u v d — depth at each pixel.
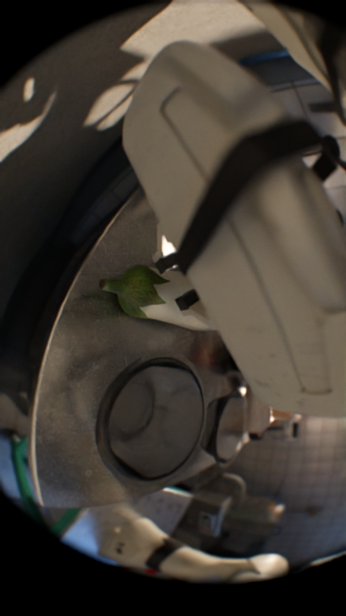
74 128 0.092
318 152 0.207
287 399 0.074
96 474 0.070
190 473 0.163
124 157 0.350
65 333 0.103
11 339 0.400
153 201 0.073
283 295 0.054
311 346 0.054
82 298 0.123
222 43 0.054
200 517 0.510
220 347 0.326
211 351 0.294
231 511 0.543
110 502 0.057
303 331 0.054
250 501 0.622
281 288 0.053
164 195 0.066
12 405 0.285
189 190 0.056
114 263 0.159
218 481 0.951
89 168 0.292
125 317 0.161
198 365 0.253
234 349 0.084
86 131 0.121
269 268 0.053
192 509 0.592
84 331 0.119
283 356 0.063
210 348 0.293
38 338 0.435
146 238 0.206
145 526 0.109
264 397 0.087
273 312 0.058
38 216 0.208
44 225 0.296
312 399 0.061
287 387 0.070
